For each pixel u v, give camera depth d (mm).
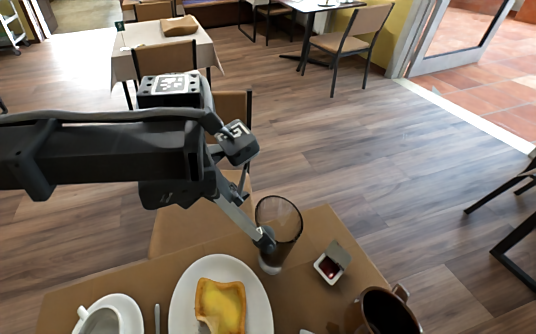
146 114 169
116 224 1358
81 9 5913
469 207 1288
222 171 1090
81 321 455
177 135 170
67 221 1388
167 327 454
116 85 2679
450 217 1294
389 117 1993
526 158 1584
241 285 485
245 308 454
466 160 1596
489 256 1135
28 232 1346
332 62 2673
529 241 1179
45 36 4124
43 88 2709
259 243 363
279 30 3899
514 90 2214
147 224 1349
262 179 1556
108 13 5435
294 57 2944
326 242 563
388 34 2431
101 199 1496
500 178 1472
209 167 214
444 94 2222
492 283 1051
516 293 1018
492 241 1187
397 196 1410
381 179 1510
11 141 171
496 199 1364
